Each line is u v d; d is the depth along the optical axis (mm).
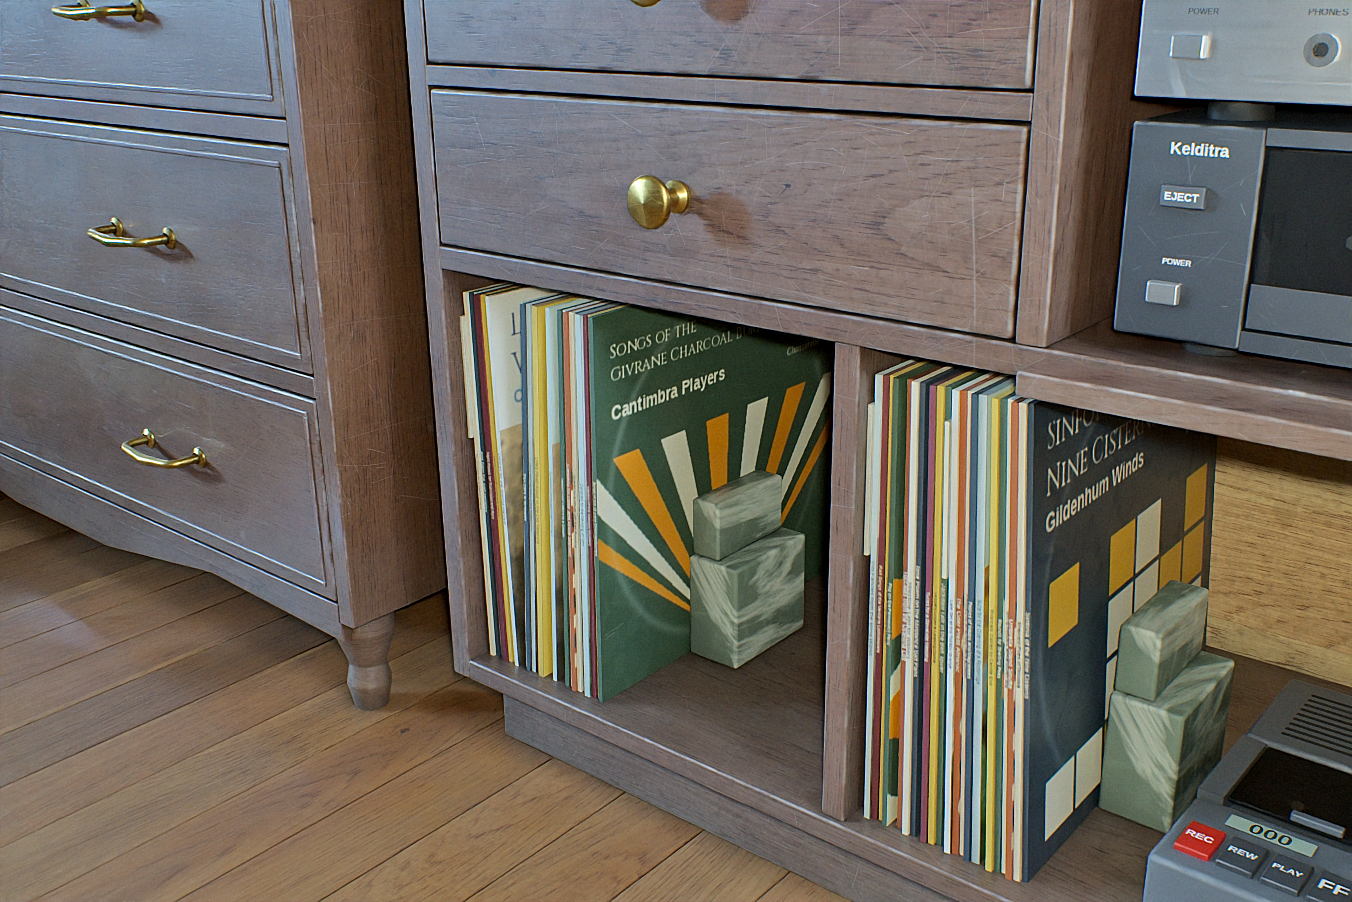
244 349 1164
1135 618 882
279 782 1127
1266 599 1097
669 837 1048
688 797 1057
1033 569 785
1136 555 913
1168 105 780
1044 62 674
